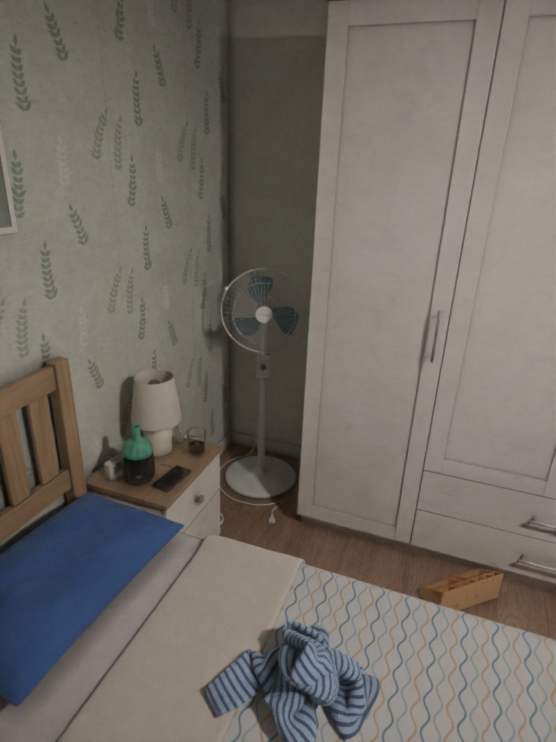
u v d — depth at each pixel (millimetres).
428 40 1563
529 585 2154
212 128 2322
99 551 1359
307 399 2167
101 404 1892
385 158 1726
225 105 2401
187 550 1546
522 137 1566
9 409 1425
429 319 1860
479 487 2028
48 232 1514
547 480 1918
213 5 2158
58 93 1463
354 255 1882
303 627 1220
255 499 2639
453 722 1087
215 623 1291
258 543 2335
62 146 1510
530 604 2060
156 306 2131
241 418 3081
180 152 2108
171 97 1984
